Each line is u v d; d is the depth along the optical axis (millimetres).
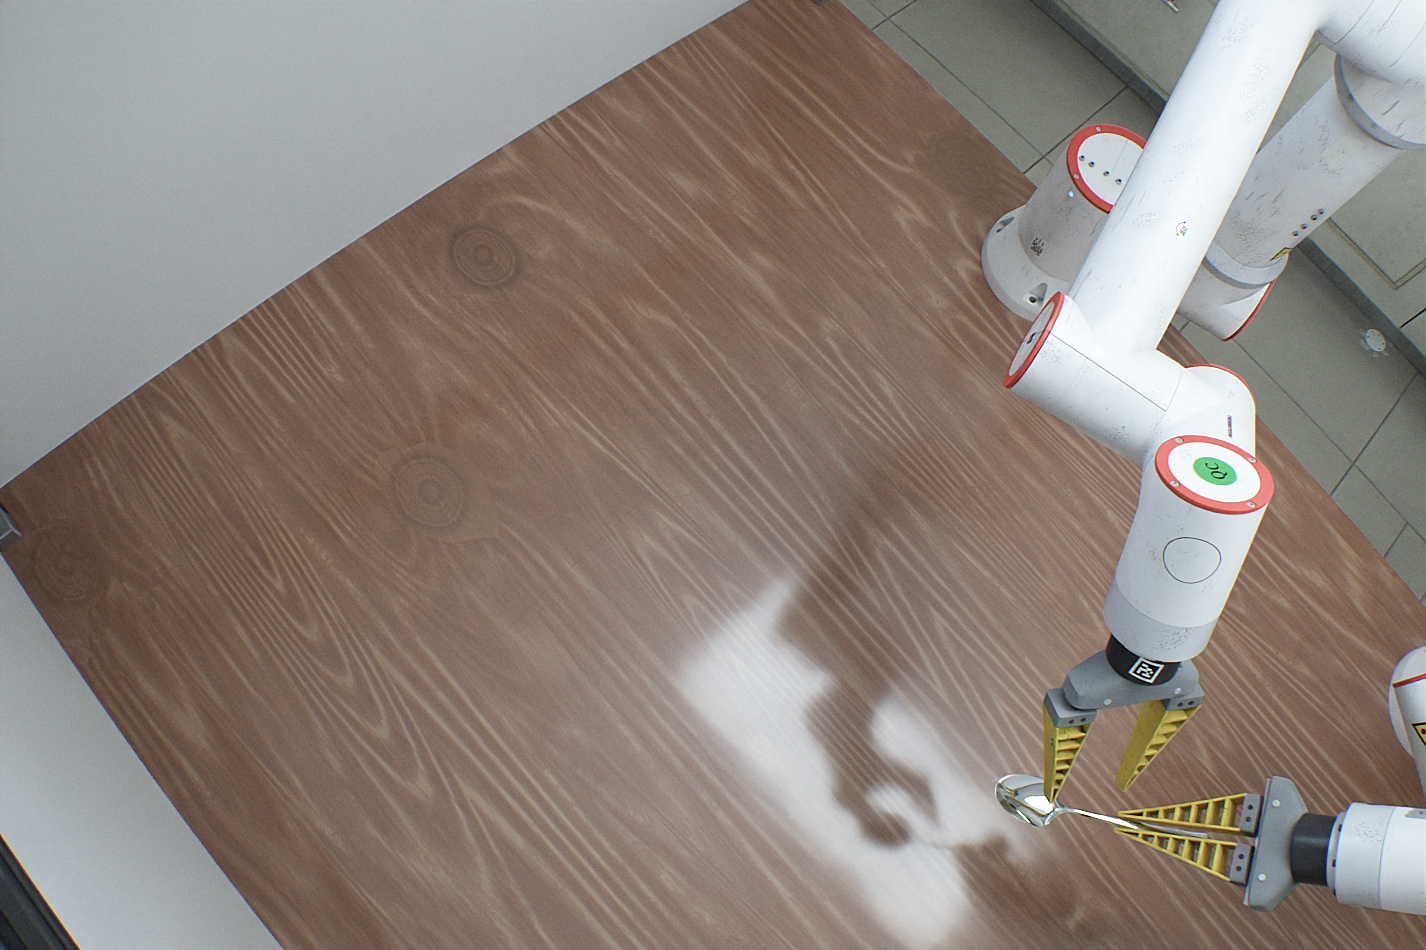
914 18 2506
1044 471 1295
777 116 1408
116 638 1094
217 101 934
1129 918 1137
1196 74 826
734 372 1282
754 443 1257
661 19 1356
